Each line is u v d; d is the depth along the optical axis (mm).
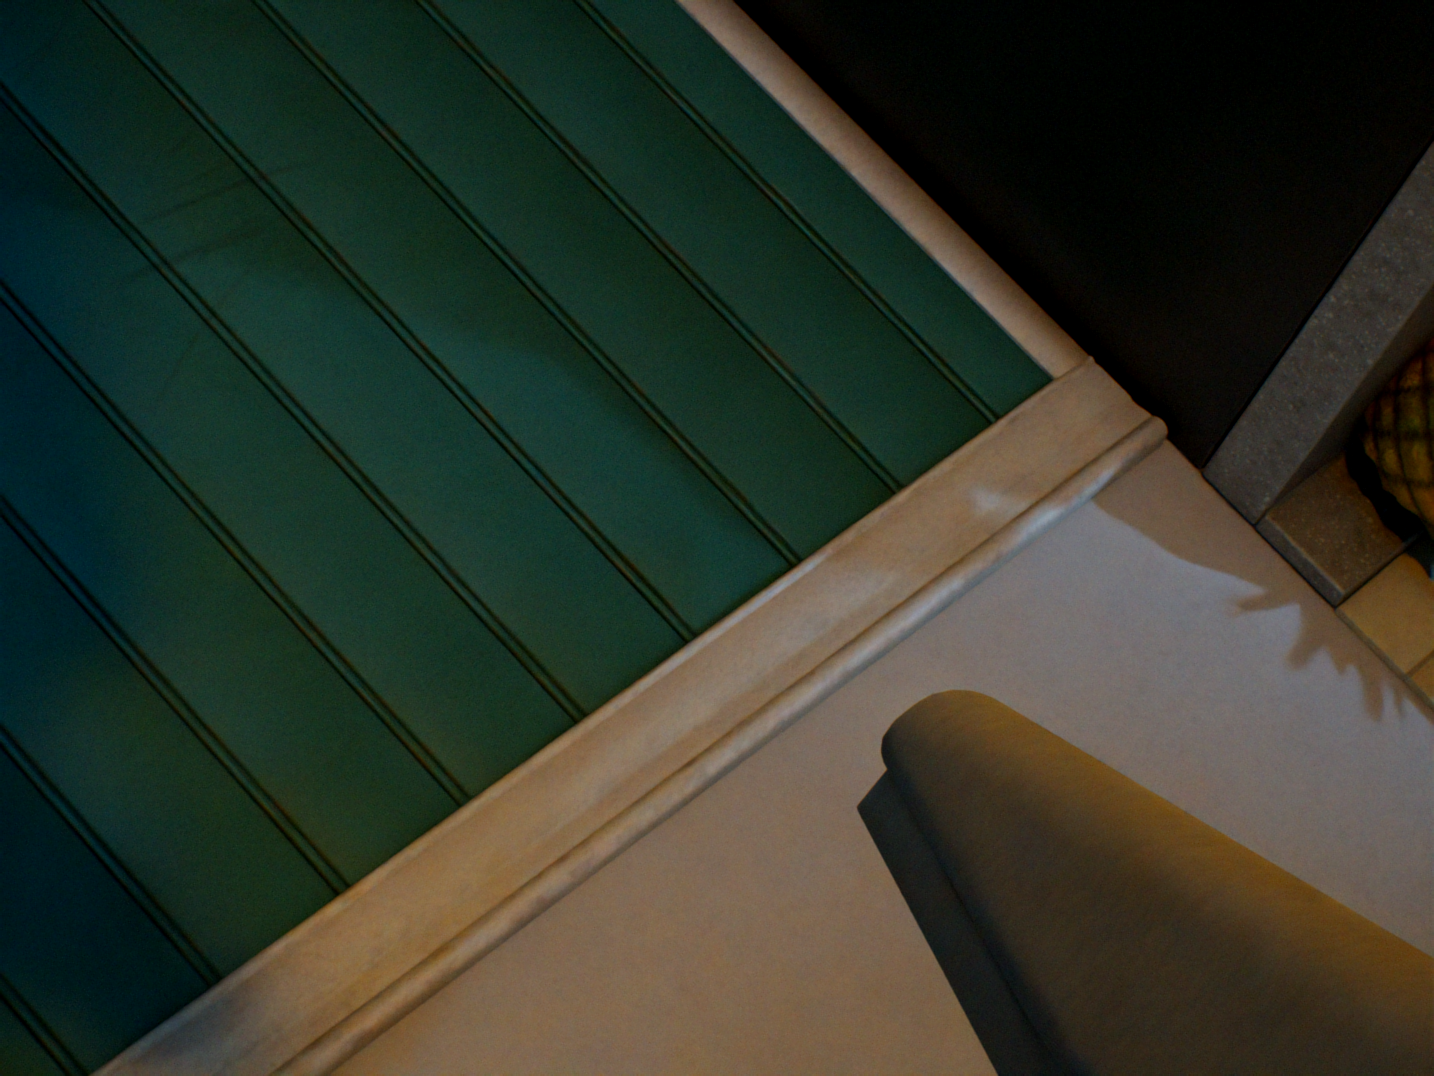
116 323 2097
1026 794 63
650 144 2275
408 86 2247
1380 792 2175
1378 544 2250
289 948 1915
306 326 2131
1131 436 2244
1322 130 2047
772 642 2098
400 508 2082
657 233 2240
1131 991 56
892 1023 2004
